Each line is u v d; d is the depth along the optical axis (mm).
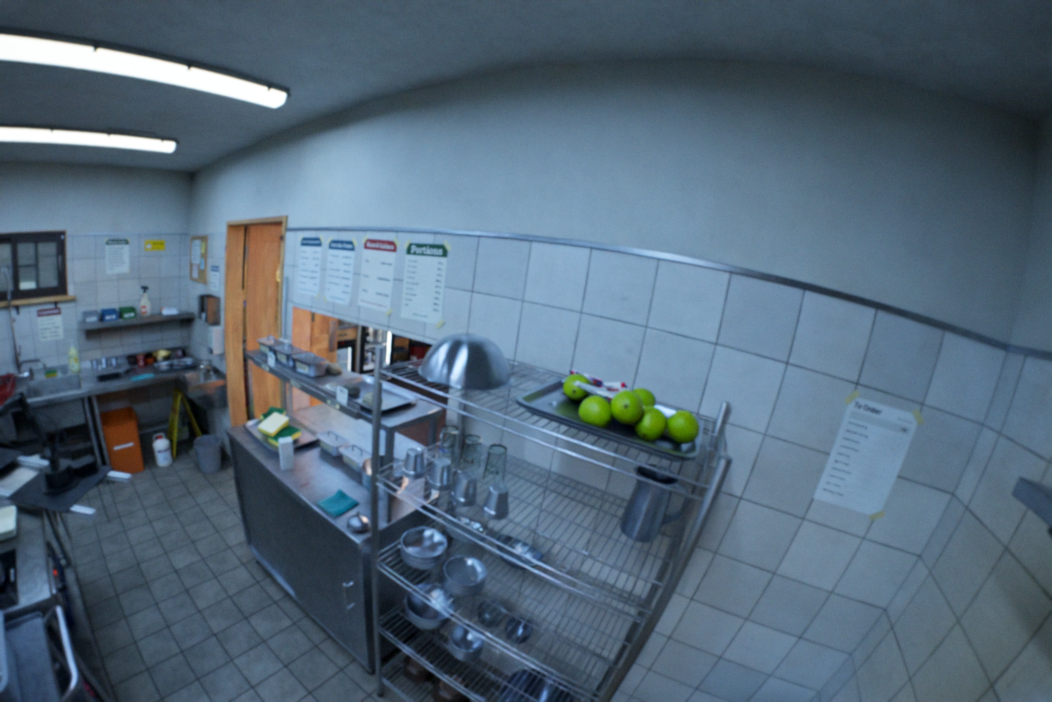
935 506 619
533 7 735
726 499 976
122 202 2427
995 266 468
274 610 1829
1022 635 241
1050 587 222
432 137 1334
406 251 1487
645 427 729
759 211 813
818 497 818
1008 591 314
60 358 2298
